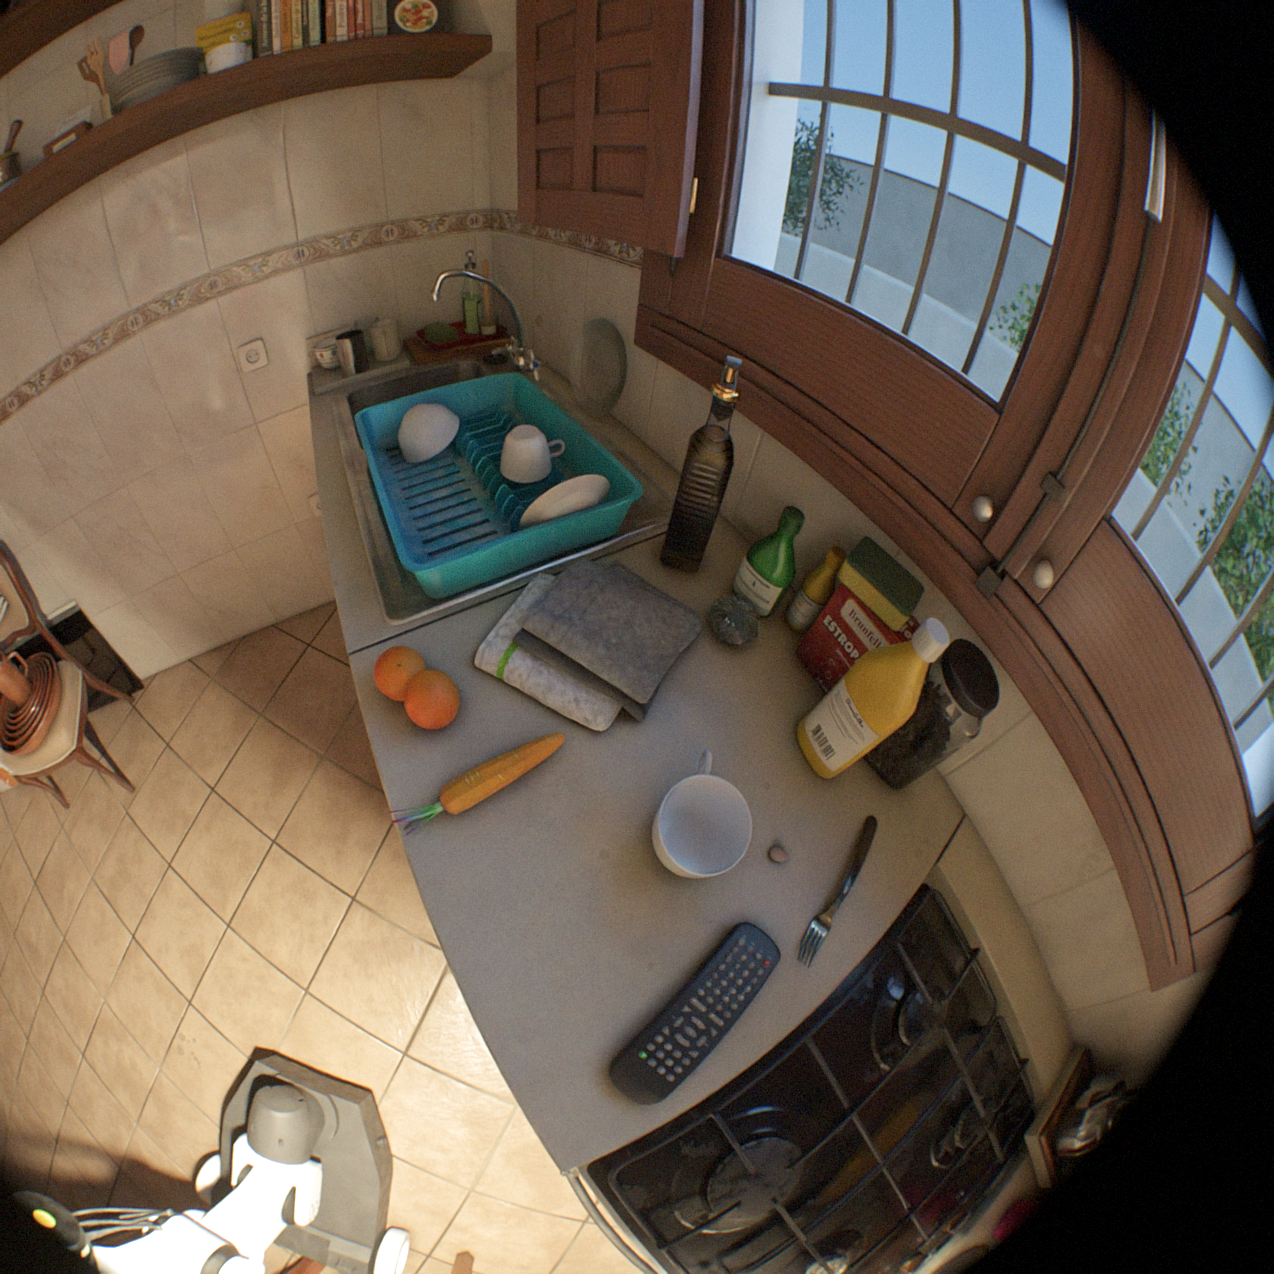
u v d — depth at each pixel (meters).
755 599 0.545
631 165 0.459
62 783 1.093
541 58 0.443
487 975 0.310
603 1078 0.243
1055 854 0.206
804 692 0.486
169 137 0.455
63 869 0.870
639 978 0.305
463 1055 0.783
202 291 0.805
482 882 0.367
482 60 0.566
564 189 0.601
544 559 0.615
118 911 0.853
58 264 0.485
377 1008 0.851
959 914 0.281
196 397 0.985
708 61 0.289
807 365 0.428
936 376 0.283
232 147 0.583
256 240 0.795
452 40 0.469
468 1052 0.789
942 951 0.267
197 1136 0.410
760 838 0.381
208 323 0.872
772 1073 0.235
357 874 1.101
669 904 0.348
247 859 1.083
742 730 0.460
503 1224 0.405
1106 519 0.150
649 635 0.497
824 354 0.400
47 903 0.751
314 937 0.962
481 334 1.177
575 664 0.487
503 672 0.498
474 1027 0.838
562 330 0.954
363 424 0.752
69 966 0.634
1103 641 0.163
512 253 1.017
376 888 1.079
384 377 1.050
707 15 0.234
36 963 0.562
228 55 0.308
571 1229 0.389
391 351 1.065
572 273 0.825
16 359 0.539
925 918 0.301
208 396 1.005
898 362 0.318
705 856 0.368
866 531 0.451
